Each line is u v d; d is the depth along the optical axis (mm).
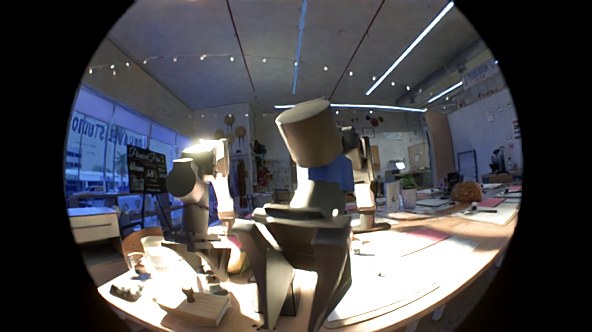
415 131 7165
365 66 3859
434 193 1260
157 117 3399
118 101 2016
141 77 2674
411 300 206
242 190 4970
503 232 243
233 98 5260
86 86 1163
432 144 2950
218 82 4171
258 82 4510
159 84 3445
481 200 640
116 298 164
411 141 7073
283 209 135
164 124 3729
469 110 2280
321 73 4271
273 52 3294
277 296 148
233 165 5039
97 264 410
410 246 437
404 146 7079
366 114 7088
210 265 273
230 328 196
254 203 2989
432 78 3486
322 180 183
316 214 128
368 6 1926
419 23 1998
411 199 903
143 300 203
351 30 2611
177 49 2518
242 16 2149
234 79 4174
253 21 2315
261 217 144
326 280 112
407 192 916
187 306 203
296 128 158
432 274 259
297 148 173
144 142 3080
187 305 206
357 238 616
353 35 2752
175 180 253
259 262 137
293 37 2858
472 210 527
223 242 669
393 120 7144
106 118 1801
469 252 266
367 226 670
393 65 3195
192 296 223
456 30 1729
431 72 3610
